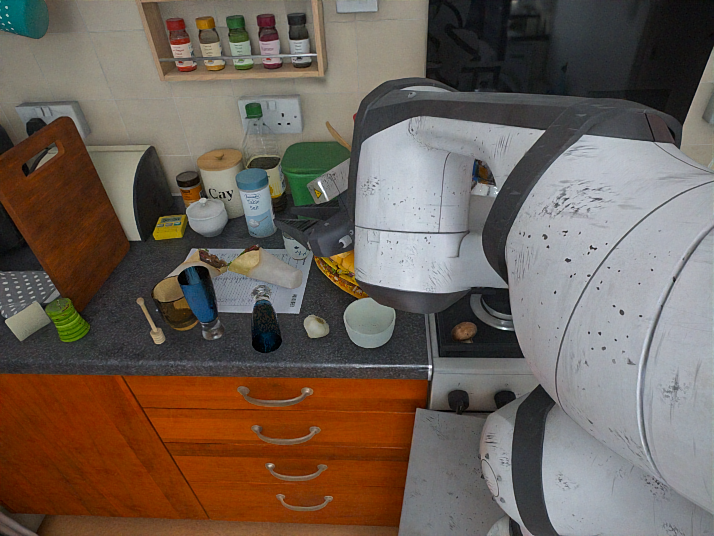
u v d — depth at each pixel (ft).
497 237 0.678
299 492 3.869
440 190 1.110
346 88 3.536
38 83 3.632
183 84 3.579
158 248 3.586
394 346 2.705
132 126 3.826
